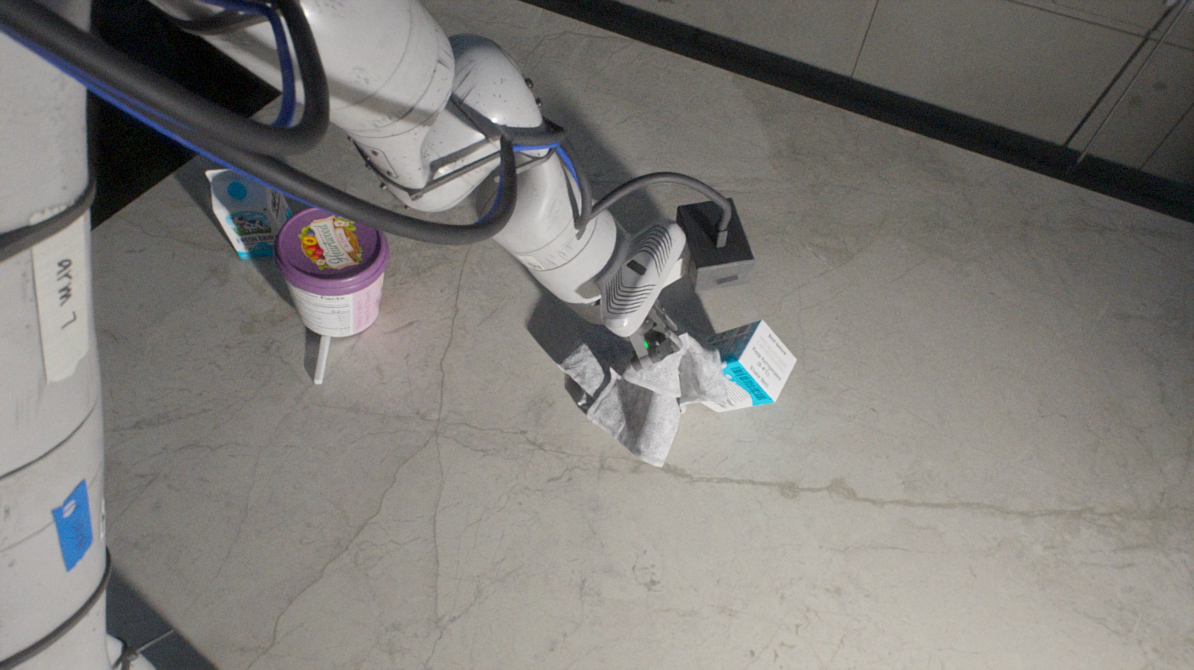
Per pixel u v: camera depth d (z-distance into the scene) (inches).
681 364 28.77
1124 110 40.90
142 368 31.37
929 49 43.89
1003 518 28.28
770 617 25.85
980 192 39.26
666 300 34.31
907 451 29.89
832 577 26.75
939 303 34.60
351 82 11.33
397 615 25.58
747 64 51.00
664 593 26.25
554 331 33.07
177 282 34.22
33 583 9.36
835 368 32.25
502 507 28.03
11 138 6.41
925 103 46.36
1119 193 44.24
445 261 35.42
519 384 31.35
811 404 31.11
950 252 36.59
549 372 31.75
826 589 26.48
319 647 24.91
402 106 12.59
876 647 25.35
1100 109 41.48
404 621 25.47
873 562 27.12
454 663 24.70
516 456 29.32
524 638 25.23
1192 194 42.20
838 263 35.97
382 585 26.18
